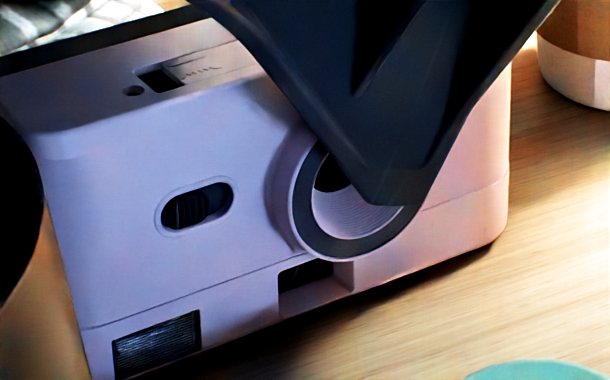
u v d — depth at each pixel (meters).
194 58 0.343
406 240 0.376
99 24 0.447
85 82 0.335
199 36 0.350
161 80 0.340
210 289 0.353
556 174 0.421
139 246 0.340
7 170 0.214
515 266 0.388
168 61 0.342
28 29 0.413
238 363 0.361
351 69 0.328
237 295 0.358
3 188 0.218
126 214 0.335
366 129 0.340
